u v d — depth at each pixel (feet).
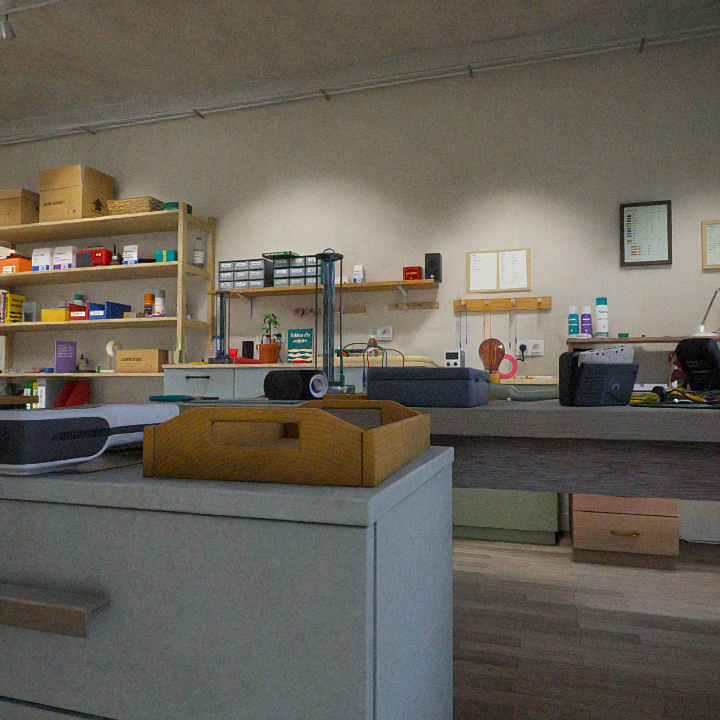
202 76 12.606
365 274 11.889
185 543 1.585
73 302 14.111
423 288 11.693
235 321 12.989
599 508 8.600
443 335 11.606
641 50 10.648
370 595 1.456
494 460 2.866
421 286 11.460
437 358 11.624
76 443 1.840
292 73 12.458
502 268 11.289
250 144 13.045
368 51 11.644
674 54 10.559
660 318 10.464
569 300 10.931
